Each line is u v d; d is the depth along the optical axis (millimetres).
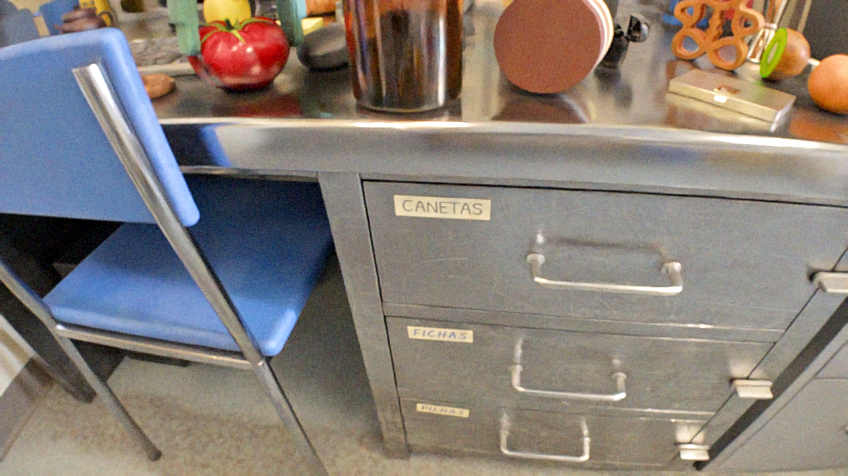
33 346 777
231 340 520
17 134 325
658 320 463
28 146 333
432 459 827
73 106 298
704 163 308
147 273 618
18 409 861
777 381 586
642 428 628
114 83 281
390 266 463
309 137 341
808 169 297
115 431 870
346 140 338
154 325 538
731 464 739
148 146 315
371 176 387
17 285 508
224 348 531
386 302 507
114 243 681
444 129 322
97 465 804
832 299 409
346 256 461
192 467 813
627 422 620
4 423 816
